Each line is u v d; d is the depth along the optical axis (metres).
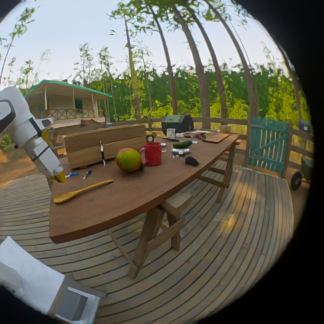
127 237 0.866
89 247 0.746
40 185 1.874
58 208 0.273
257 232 0.374
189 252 0.587
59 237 0.181
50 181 1.517
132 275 0.440
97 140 0.587
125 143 0.686
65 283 0.142
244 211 0.720
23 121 0.197
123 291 0.341
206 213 0.954
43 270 0.153
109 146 0.631
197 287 0.245
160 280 0.407
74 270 0.483
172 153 0.676
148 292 0.318
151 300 0.243
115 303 0.231
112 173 0.495
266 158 1.088
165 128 2.633
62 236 0.185
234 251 0.381
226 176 0.994
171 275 0.429
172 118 2.464
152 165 0.527
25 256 0.173
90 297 0.218
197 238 0.697
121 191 0.356
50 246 0.667
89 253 0.681
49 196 1.527
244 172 1.434
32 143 0.226
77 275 0.440
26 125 0.204
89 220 0.236
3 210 0.919
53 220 0.223
